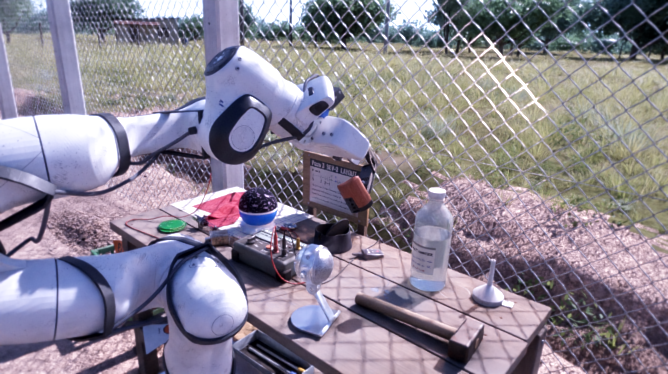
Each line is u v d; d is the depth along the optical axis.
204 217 1.380
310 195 1.506
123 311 0.620
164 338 1.455
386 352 0.868
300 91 0.761
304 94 0.760
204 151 0.719
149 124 0.718
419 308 1.014
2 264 0.558
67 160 0.554
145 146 0.720
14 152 0.524
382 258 1.241
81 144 0.564
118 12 48.110
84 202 3.268
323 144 0.765
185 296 0.628
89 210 3.126
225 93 0.677
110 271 0.617
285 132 0.763
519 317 0.993
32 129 0.542
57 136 0.550
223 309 0.623
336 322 0.955
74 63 3.270
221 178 2.141
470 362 0.848
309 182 1.496
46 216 0.557
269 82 0.704
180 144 0.766
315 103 0.740
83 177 0.573
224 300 0.627
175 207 1.557
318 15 41.362
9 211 3.066
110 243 2.558
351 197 0.851
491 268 1.033
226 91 0.677
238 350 1.353
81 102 3.359
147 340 1.467
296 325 0.927
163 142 0.741
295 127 0.752
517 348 0.892
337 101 0.823
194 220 1.454
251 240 1.179
